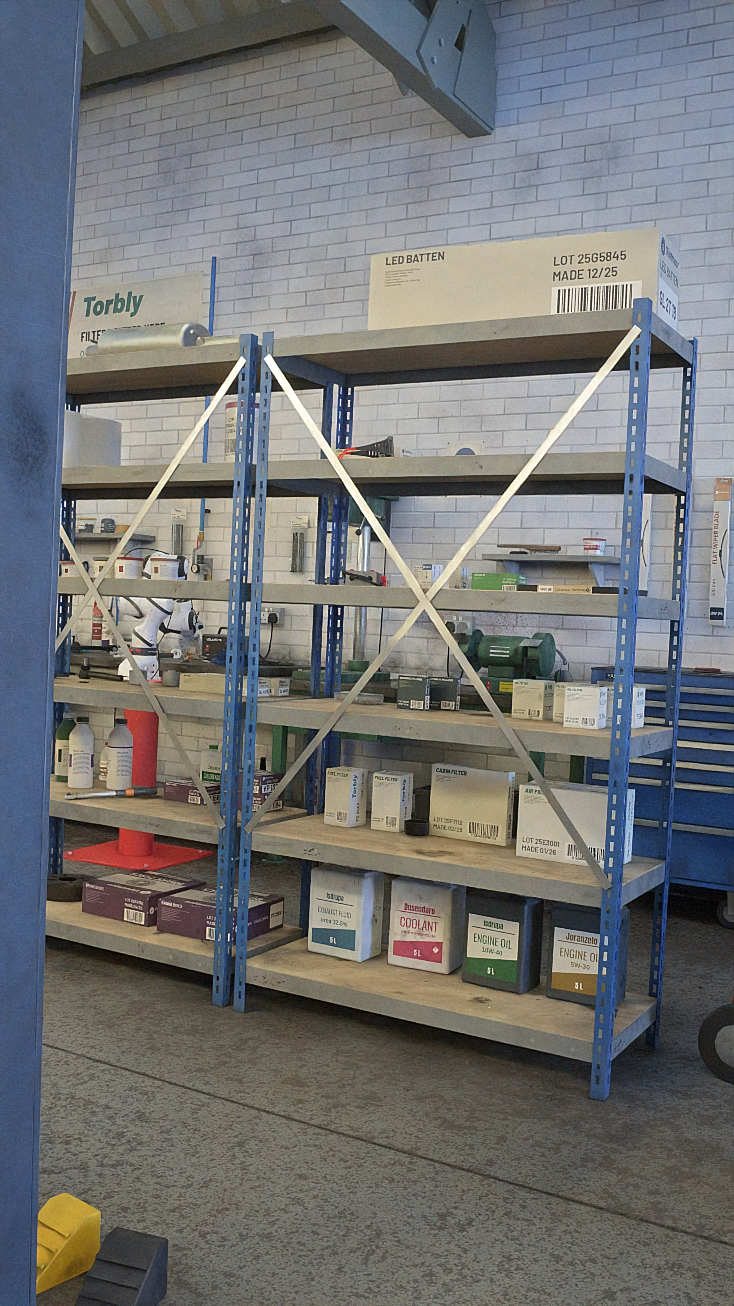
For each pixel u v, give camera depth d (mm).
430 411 5771
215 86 6403
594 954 3161
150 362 3575
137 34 6429
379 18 4664
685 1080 3044
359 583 3307
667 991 3800
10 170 1630
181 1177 2398
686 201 5147
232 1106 2762
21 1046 1744
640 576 5232
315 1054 3120
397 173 5852
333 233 6037
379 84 5900
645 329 2825
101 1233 2161
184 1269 2056
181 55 6249
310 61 6100
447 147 5716
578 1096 2913
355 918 3485
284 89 6181
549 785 3228
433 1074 3018
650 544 5240
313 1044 3193
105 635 6591
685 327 5155
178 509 6511
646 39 5226
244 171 6309
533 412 5508
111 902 3836
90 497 4285
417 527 5810
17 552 1686
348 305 5995
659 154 5204
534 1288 2046
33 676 1727
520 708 3318
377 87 5905
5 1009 1713
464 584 3454
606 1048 2882
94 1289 1895
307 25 5861
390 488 3677
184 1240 2153
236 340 3708
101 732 6822
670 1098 2922
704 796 4648
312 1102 2808
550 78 5452
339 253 6020
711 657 5111
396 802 3500
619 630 2863
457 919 3439
